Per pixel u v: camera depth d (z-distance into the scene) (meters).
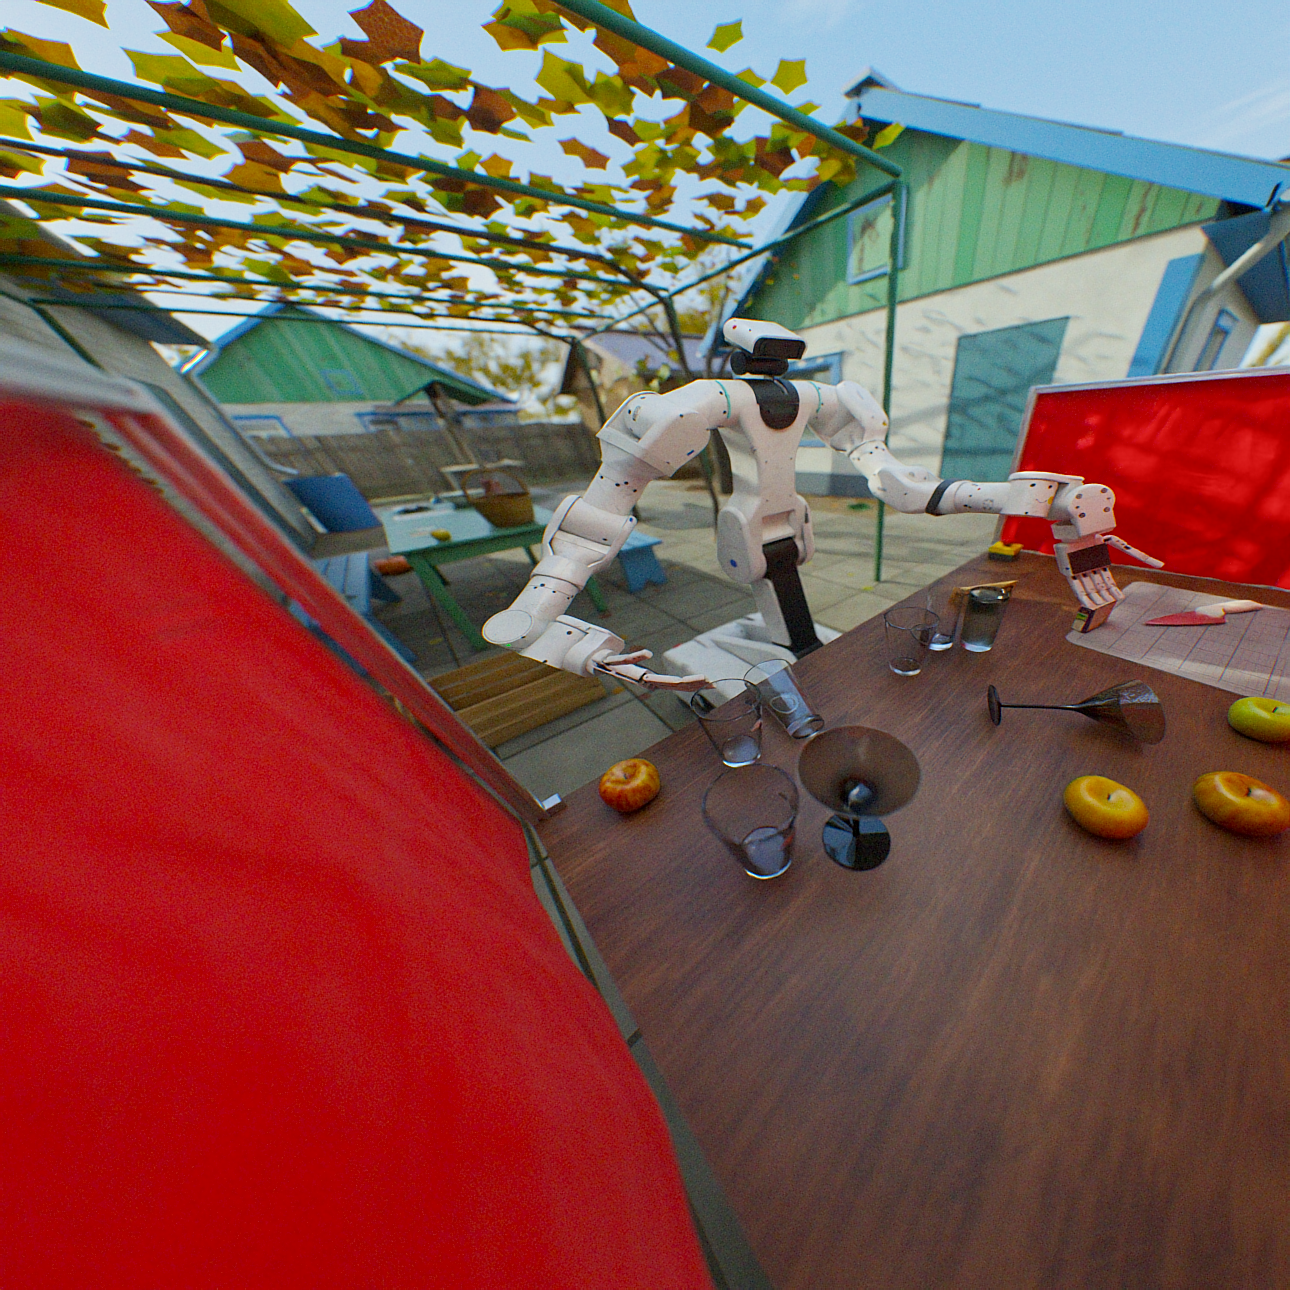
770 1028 0.312
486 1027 0.174
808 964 0.347
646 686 0.584
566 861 0.443
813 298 4.381
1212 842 0.421
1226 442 0.885
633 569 2.643
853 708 0.646
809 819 0.472
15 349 0.130
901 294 3.764
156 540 0.206
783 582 1.068
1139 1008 0.310
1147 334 2.831
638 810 0.497
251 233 1.872
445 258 1.960
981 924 0.367
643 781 0.480
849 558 3.096
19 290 2.437
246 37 0.948
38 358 0.139
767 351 0.710
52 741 0.103
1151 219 2.559
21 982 0.069
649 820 0.484
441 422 6.098
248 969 0.105
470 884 0.282
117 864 0.097
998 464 3.948
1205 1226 0.228
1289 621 0.803
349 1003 0.123
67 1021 0.071
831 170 1.547
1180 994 0.316
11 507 0.145
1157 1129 0.259
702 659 1.324
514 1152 0.140
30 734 0.100
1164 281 2.662
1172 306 2.691
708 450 8.377
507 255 2.150
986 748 0.555
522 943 0.281
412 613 2.610
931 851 0.430
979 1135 0.261
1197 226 2.470
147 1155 0.069
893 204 1.557
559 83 1.143
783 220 3.927
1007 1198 0.239
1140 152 2.311
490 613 2.535
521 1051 0.183
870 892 0.397
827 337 4.524
